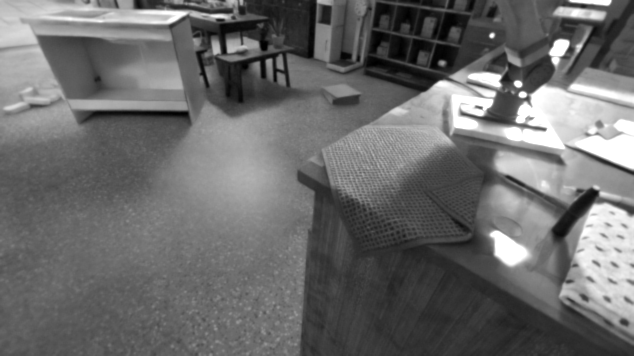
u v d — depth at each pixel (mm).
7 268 1363
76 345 1116
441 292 429
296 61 4482
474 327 415
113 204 1745
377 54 3919
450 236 392
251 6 5126
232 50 4800
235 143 2398
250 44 5208
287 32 4644
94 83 2726
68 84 2393
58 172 1962
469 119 676
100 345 1121
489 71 1075
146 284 1337
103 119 2607
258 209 1780
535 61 589
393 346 578
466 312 413
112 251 1473
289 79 3501
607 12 2588
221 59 2834
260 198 1863
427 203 445
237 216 1722
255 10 5102
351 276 572
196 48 3081
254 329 1201
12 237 1508
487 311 388
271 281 1385
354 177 490
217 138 2448
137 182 1923
